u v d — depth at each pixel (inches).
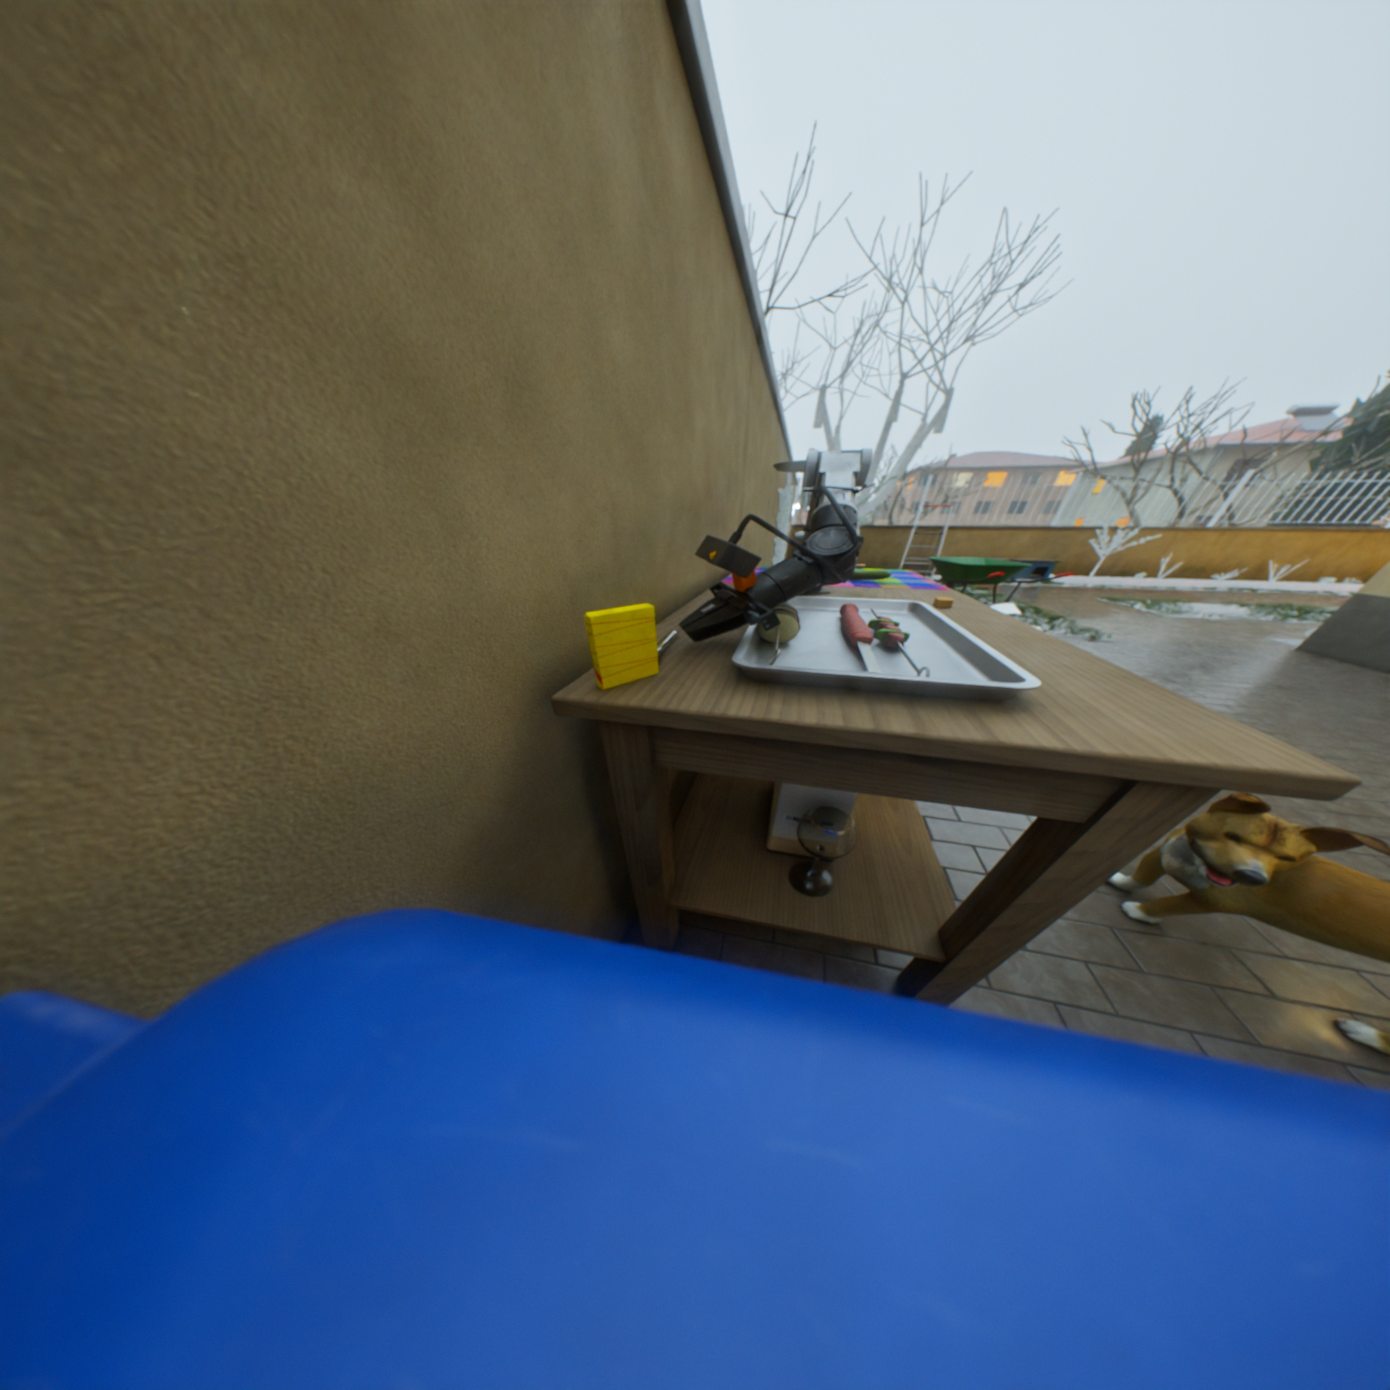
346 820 8.93
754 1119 2.58
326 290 7.13
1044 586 208.58
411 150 8.12
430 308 8.99
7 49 4.22
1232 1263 2.08
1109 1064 3.20
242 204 6.00
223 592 6.44
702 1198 2.24
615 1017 3.16
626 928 31.94
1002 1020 3.67
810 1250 2.08
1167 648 105.96
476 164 9.53
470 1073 2.78
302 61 6.38
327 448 7.51
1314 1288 2.01
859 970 29.51
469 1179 2.29
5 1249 2.08
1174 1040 25.60
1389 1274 2.06
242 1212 2.15
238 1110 2.55
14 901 5.03
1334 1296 1.99
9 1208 2.22
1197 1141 2.54
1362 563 202.38
